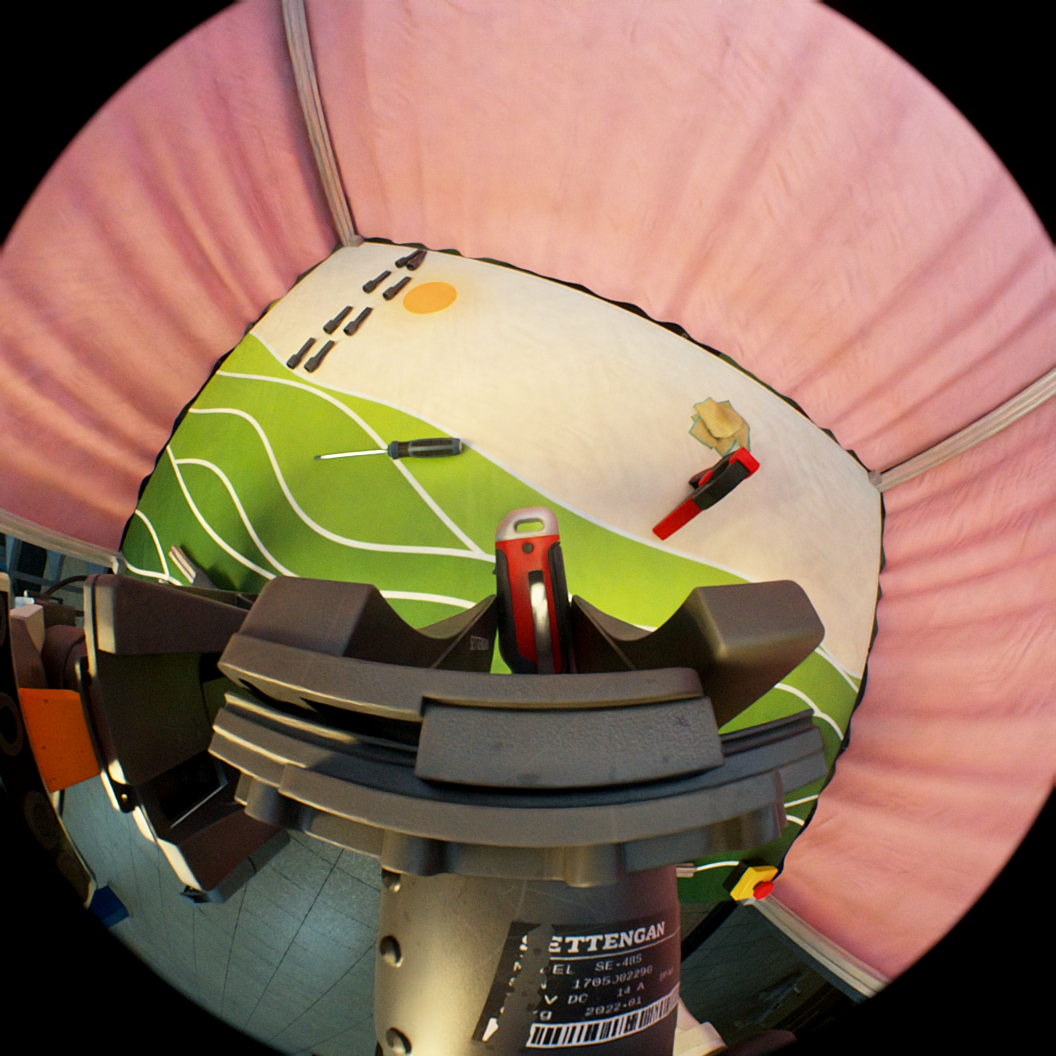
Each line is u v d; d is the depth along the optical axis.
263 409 0.478
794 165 0.187
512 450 0.483
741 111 0.155
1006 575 0.142
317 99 0.214
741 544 0.469
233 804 0.053
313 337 0.529
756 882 0.247
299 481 0.447
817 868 0.213
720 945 0.661
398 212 0.541
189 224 0.240
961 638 0.212
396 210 0.534
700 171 0.286
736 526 0.477
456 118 0.298
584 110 0.247
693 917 0.800
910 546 0.417
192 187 0.184
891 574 0.439
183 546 0.396
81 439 0.226
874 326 0.312
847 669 0.416
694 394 0.543
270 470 0.448
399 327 0.541
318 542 0.425
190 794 0.053
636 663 0.062
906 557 0.423
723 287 0.452
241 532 0.416
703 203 0.330
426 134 0.334
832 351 0.410
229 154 0.192
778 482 0.508
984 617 0.176
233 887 0.367
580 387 0.524
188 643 0.061
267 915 0.565
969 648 0.186
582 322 0.570
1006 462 0.163
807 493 0.509
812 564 0.469
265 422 0.471
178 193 0.167
